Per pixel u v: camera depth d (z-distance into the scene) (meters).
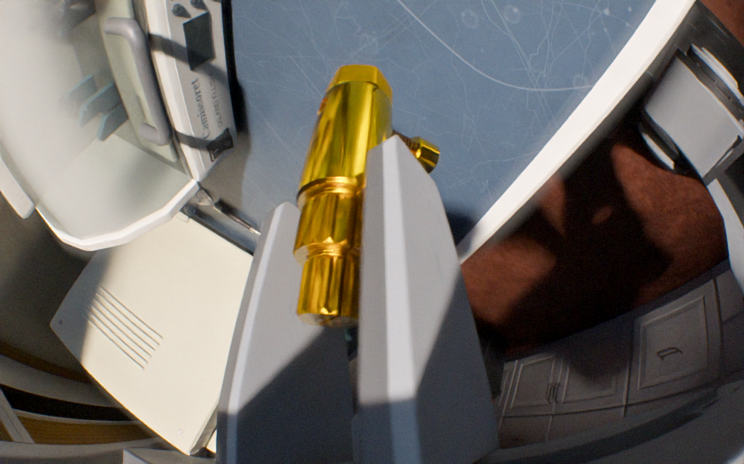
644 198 0.940
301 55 0.182
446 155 0.204
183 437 0.329
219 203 0.412
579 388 1.429
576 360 1.579
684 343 0.899
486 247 1.566
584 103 0.135
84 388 0.479
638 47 0.097
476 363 0.052
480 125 0.175
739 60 0.301
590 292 1.470
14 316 0.303
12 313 0.297
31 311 0.356
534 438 1.529
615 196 1.005
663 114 0.300
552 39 0.118
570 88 0.133
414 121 0.193
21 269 0.315
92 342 0.339
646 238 1.057
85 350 0.329
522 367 2.100
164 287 0.417
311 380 0.061
